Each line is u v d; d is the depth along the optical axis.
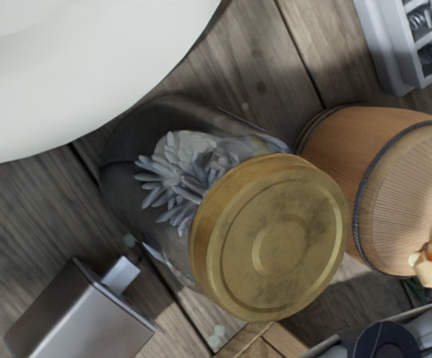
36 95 0.325
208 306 0.422
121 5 0.333
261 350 0.418
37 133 0.326
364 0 0.393
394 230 0.365
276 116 0.405
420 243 0.377
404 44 0.395
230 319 0.432
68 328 0.350
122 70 0.337
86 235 0.375
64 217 0.366
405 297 0.495
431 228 0.377
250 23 0.381
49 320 0.352
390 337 0.167
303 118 0.413
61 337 0.349
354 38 0.413
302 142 0.408
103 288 0.353
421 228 0.374
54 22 0.330
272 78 0.397
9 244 0.358
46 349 0.348
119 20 0.334
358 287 0.472
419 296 0.487
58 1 0.331
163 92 0.371
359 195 0.356
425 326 0.175
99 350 0.361
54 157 0.355
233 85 0.387
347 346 0.167
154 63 0.341
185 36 0.343
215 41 0.375
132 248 0.389
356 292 0.472
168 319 0.413
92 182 0.368
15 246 0.359
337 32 0.407
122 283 0.371
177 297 0.412
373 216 0.356
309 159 0.396
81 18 0.332
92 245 0.378
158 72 0.342
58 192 0.361
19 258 0.362
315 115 0.417
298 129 0.414
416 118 0.368
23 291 0.368
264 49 0.389
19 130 0.323
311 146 0.399
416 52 0.396
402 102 0.443
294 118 0.411
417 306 0.503
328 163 0.378
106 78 0.335
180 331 0.419
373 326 0.167
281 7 0.388
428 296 0.369
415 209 0.368
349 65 0.417
